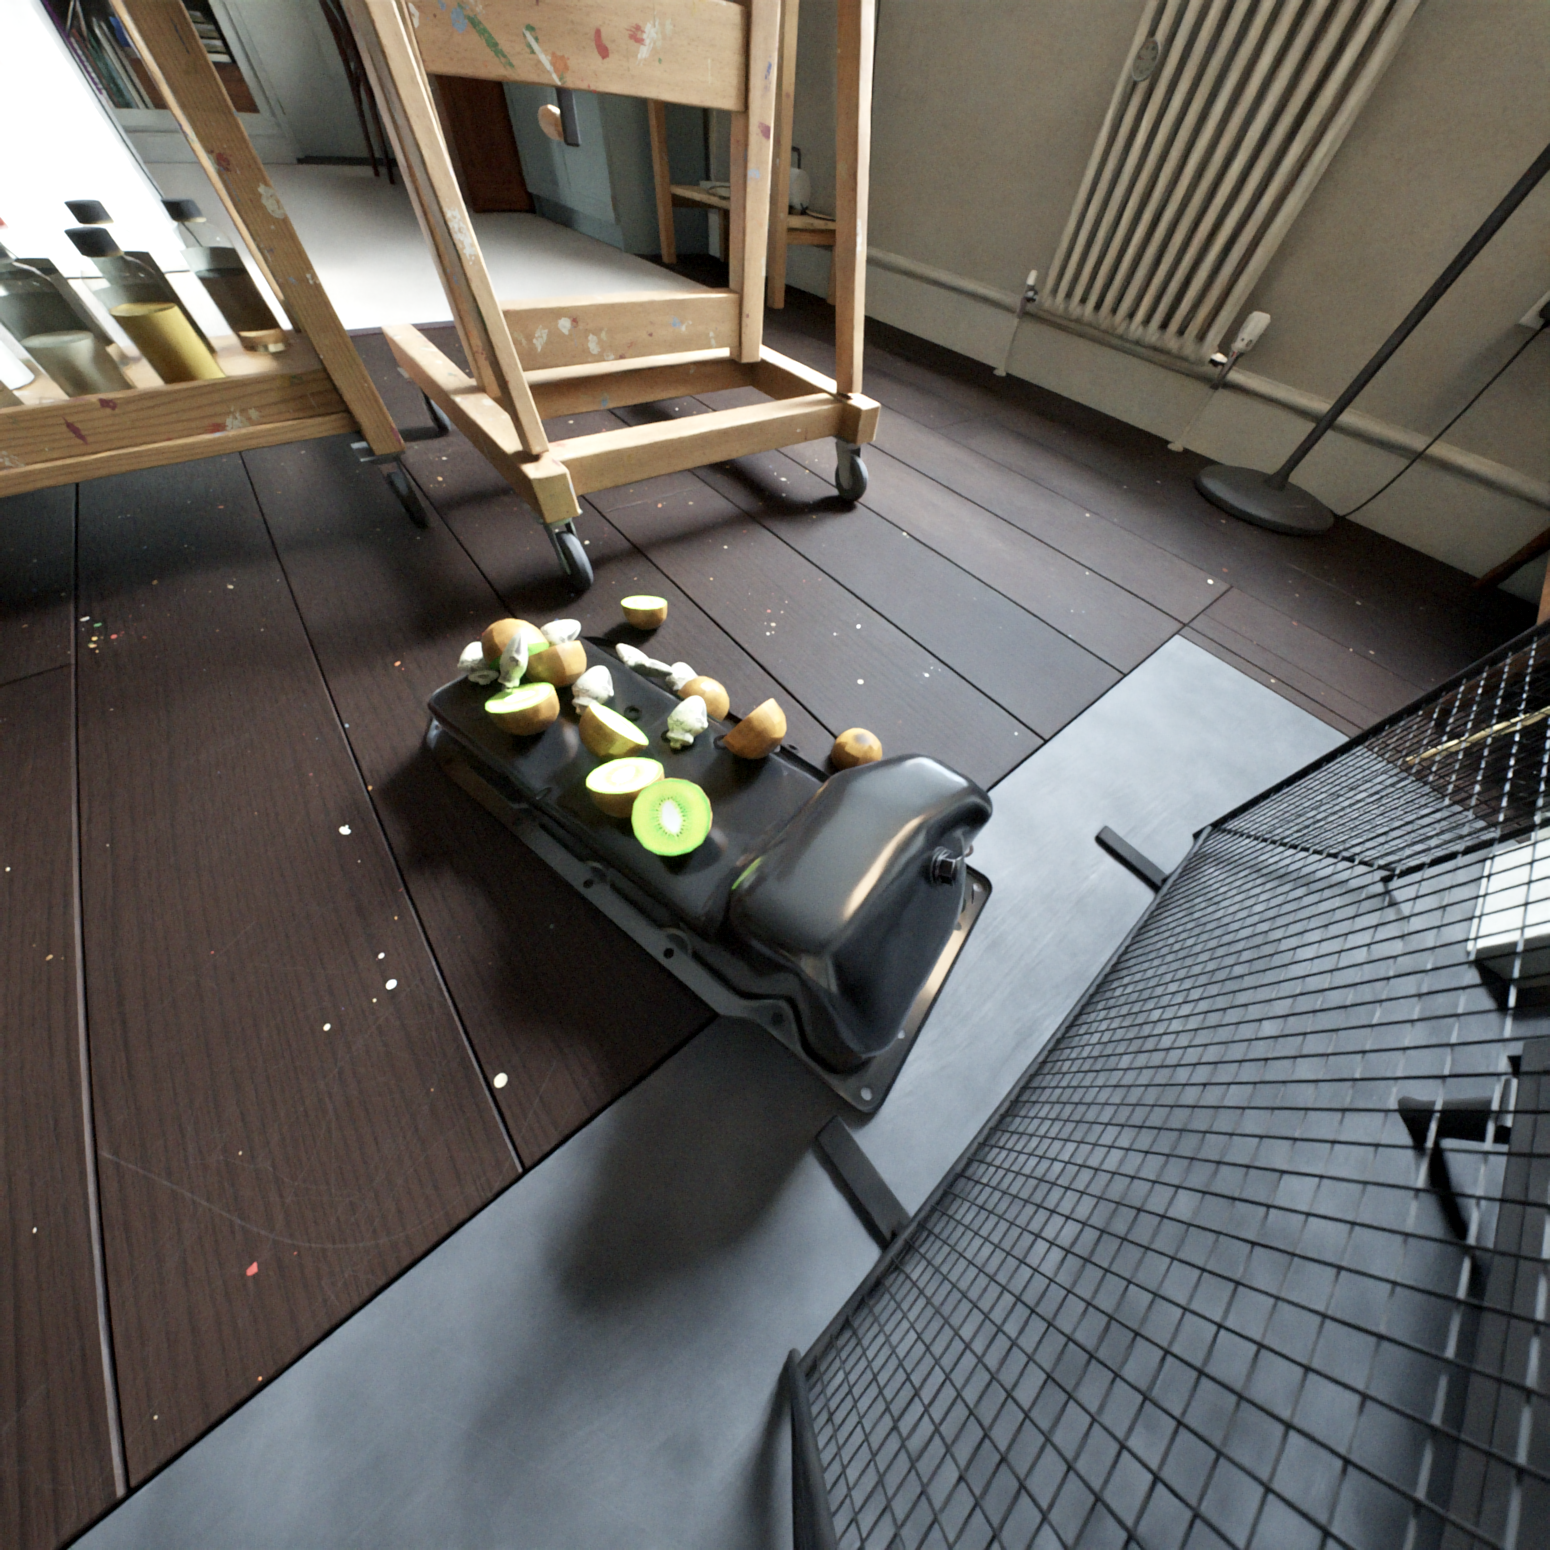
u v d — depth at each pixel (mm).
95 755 442
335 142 3035
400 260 1581
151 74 513
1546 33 683
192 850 402
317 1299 265
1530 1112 108
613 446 587
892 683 609
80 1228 269
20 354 924
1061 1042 355
